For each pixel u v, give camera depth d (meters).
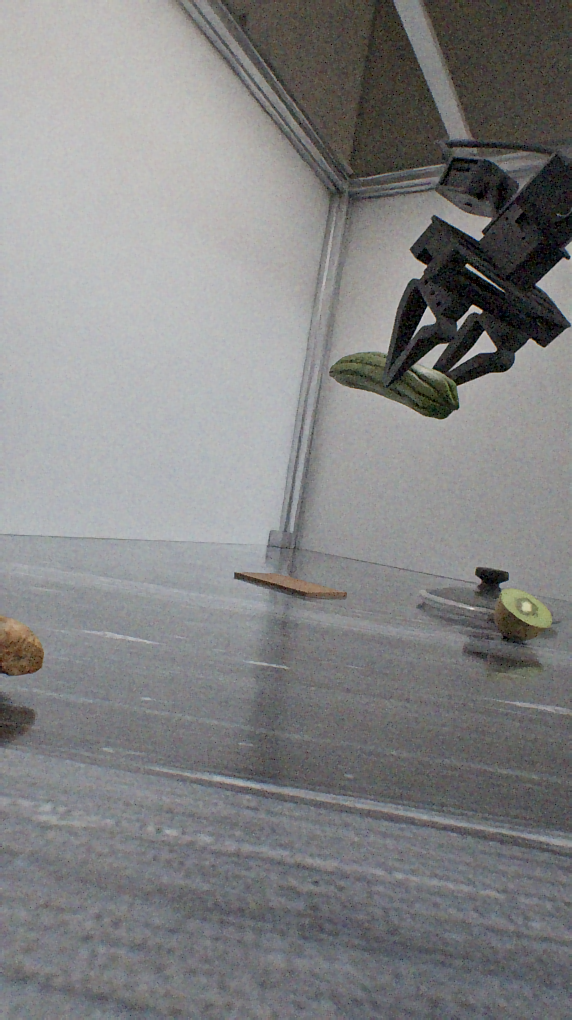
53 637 0.333
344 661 0.383
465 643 0.514
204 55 0.962
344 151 2.102
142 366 0.943
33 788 0.174
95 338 0.857
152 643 0.354
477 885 0.160
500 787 0.226
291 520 1.371
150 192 0.906
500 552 1.174
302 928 0.133
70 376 0.829
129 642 0.348
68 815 0.163
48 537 0.821
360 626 0.516
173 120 0.925
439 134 1.970
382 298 1.336
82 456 0.867
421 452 1.268
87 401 0.861
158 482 1.014
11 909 0.125
